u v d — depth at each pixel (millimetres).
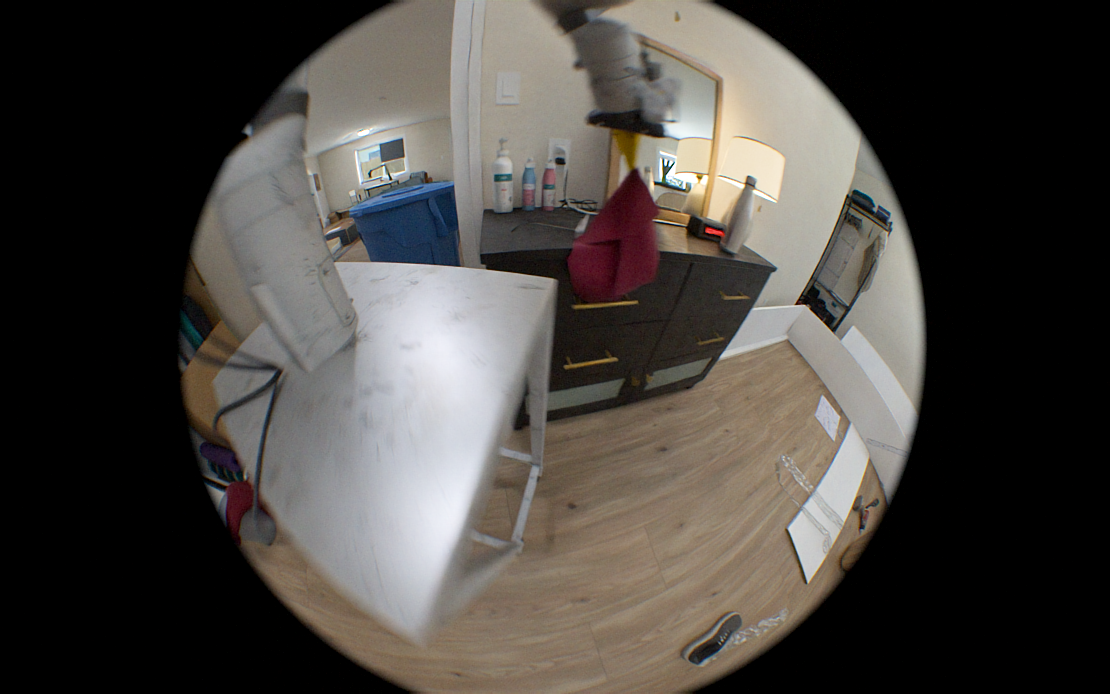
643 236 409
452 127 458
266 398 112
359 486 93
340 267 299
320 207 4046
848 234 1164
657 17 218
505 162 517
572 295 525
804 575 305
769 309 1214
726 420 1043
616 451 942
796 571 351
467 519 103
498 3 179
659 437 990
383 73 1086
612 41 96
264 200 60
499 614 438
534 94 443
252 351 144
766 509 650
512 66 362
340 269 293
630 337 684
